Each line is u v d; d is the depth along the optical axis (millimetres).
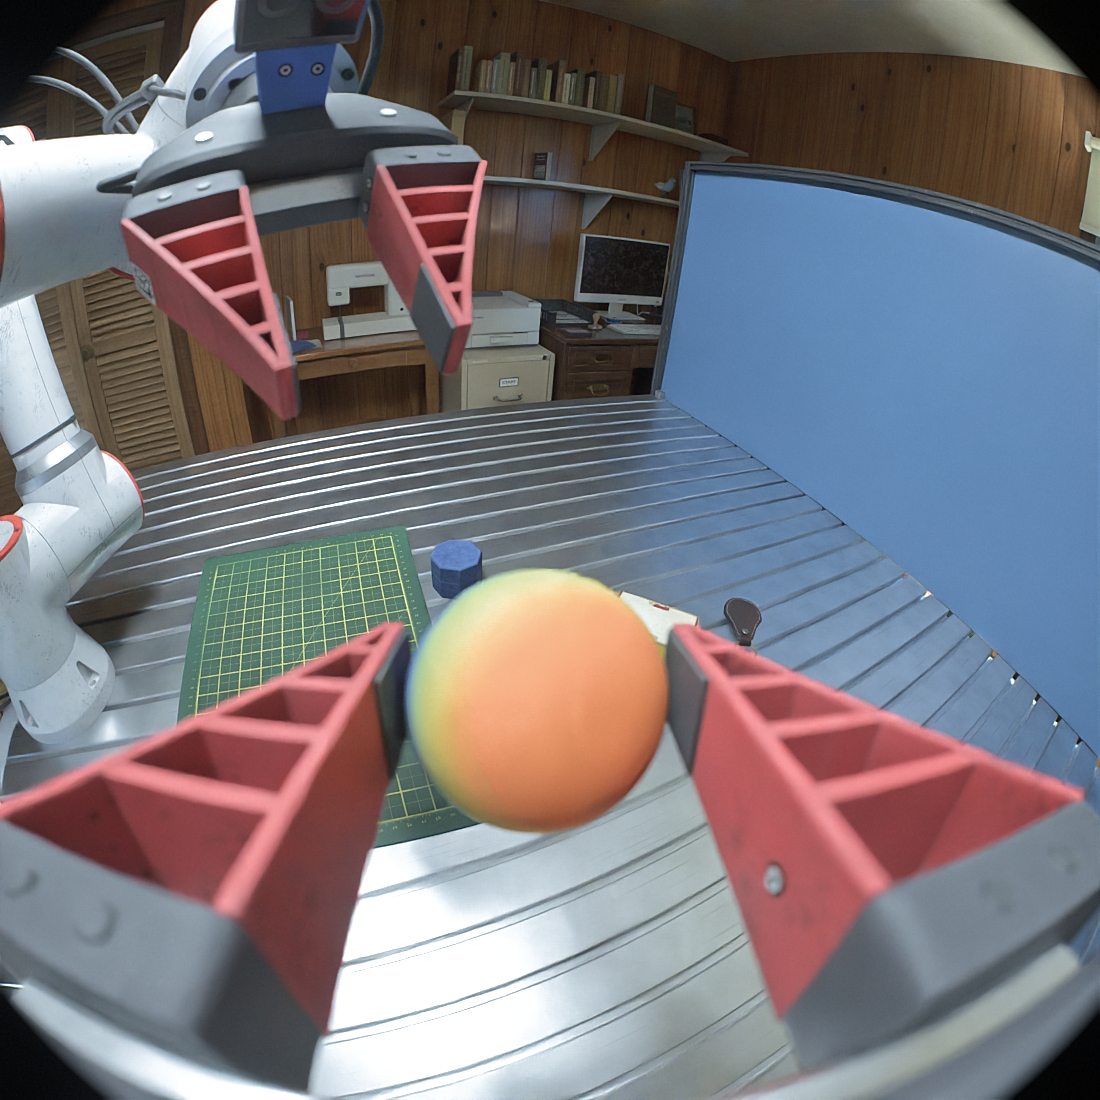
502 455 926
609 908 341
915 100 1221
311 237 1816
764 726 63
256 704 66
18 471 334
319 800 51
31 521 329
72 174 111
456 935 321
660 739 92
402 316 1944
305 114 115
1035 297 431
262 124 107
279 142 108
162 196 91
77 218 125
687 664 89
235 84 120
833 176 641
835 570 733
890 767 61
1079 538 454
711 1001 275
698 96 2033
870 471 781
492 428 1019
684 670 90
